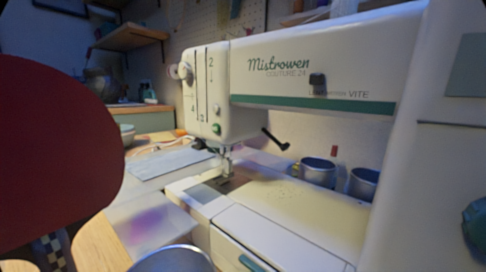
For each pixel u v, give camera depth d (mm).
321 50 157
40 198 159
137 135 944
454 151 100
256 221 235
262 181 343
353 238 211
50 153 160
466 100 94
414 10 118
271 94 198
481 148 93
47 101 153
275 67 188
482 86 89
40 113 151
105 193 203
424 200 112
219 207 261
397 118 122
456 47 93
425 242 115
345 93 151
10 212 145
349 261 182
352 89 147
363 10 433
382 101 135
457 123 97
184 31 909
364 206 273
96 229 310
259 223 232
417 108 108
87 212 191
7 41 1119
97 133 187
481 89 89
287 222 235
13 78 136
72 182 176
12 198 145
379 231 133
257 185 327
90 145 184
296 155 650
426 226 114
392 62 128
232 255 216
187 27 887
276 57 186
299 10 497
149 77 1296
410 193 116
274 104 197
